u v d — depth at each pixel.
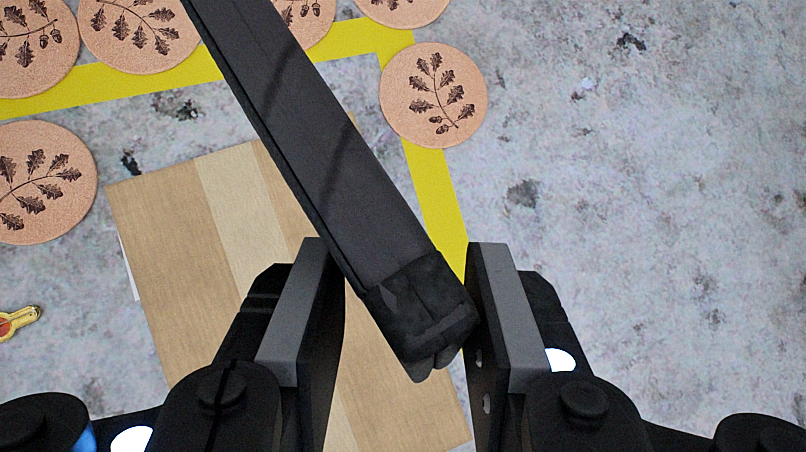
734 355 0.498
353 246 0.073
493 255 0.091
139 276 0.421
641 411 0.476
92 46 0.439
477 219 0.476
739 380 0.495
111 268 0.423
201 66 0.456
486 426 0.072
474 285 0.088
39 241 0.413
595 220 0.494
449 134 0.477
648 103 0.520
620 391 0.060
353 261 0.073
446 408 0.445
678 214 0.509
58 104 0.433
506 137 0.492
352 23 0.483
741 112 0.536
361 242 0.073
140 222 0.427
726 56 0.542
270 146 0.081
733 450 0.053
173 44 0.450
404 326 0.069
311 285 0.081
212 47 0.086
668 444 0.060
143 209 0.429
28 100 0.430
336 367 0.094
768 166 0.532
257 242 0.439
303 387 0.067
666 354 0.487
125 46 0.443
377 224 0.074
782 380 0.502
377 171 0.078
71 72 0.439
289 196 0.448
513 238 0.479
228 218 0.438
